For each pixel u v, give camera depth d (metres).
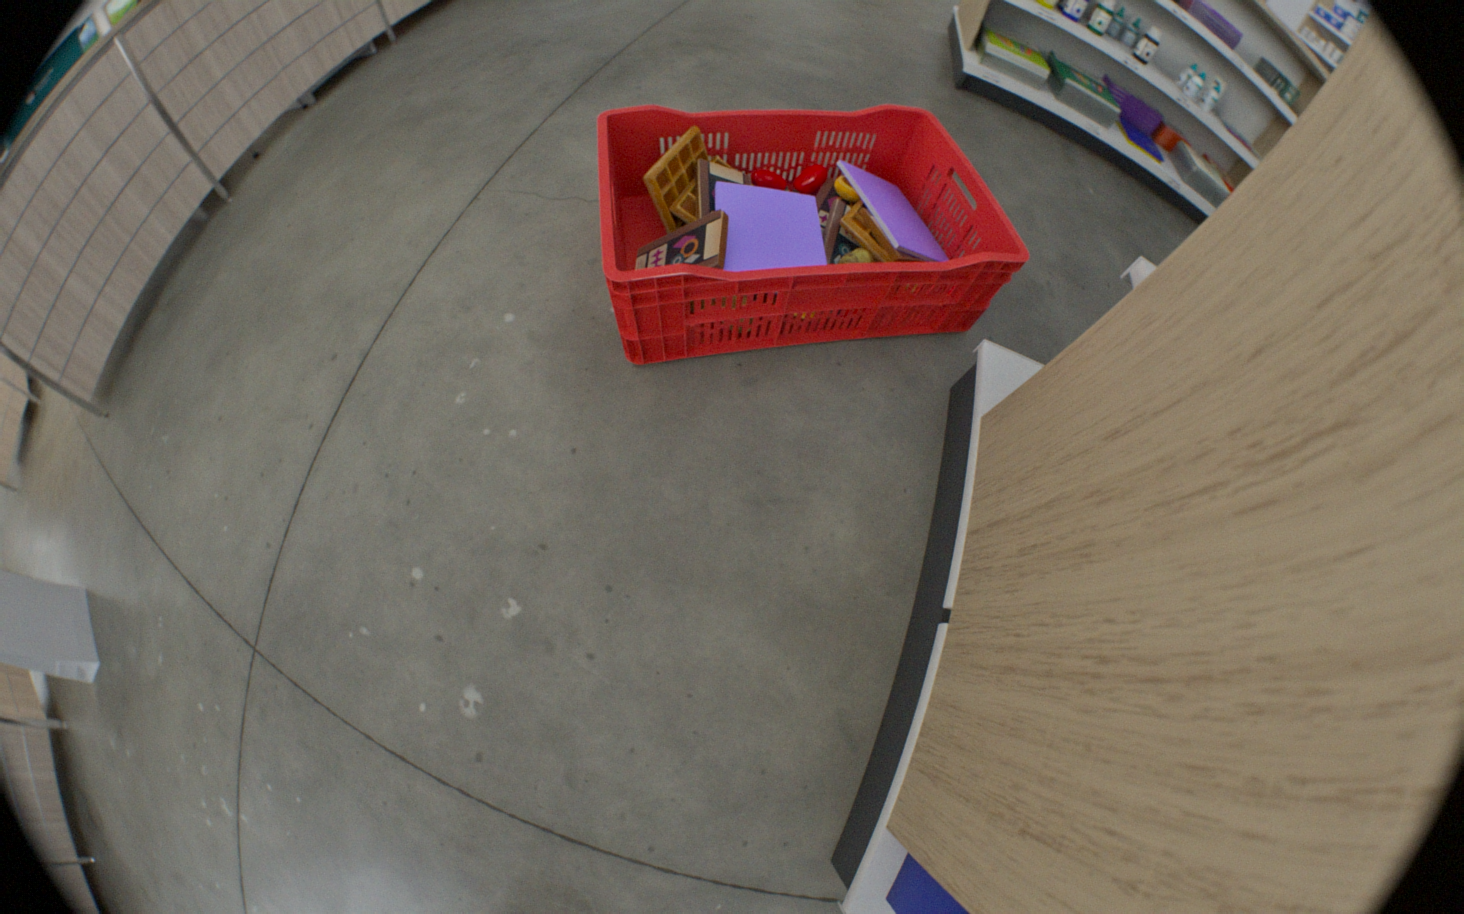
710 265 0.635
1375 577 0.064
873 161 0.809
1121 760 0.194
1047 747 0.268
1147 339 0.284
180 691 0.469
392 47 1.182
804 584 0.636
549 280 0.769
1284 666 0.108
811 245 0.697
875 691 0.593
